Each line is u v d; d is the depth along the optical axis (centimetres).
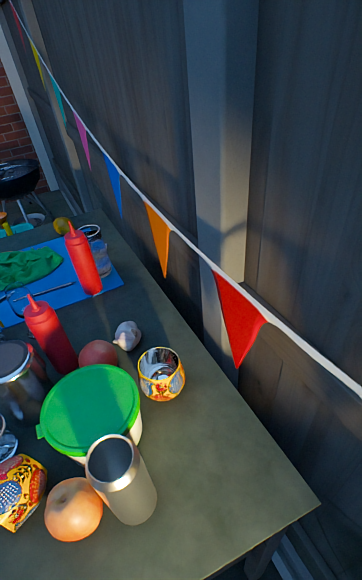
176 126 67.7
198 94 46.9
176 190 80.2
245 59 40.7
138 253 146.6
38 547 46.4
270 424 81.7
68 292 88.3
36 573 44.2
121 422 48.3
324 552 81.3
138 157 97.2
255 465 51.2
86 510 43.1
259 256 57.8
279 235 50.3
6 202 367.6
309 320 51.5
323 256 43.5
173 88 63.0
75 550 45.6
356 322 42.5
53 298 87.1
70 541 46.5
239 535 44.8
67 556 45.2
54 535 42.8
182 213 82.4
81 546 45.9
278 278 54.9
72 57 123.2
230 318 52.8
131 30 70.0
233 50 39.5
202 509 47.6
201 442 54.8
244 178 51.3
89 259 79.5
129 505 40.5
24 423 59.3
